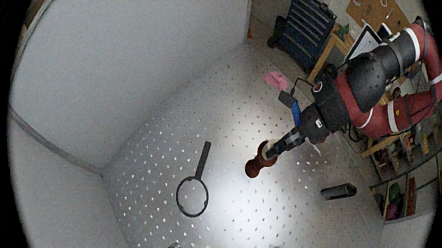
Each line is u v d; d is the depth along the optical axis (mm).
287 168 603
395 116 198
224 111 703
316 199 543
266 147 354
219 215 520
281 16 2064
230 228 500
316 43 1501
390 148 965
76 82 243
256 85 778
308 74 2000
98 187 447
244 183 574
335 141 665
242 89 762
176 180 564
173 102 713
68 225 154
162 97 677
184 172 580
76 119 294
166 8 396
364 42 229
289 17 1623
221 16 630
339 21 1259
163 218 496
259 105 727
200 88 753
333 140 667
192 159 604
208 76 789
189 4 456
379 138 1338
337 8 1168
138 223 470
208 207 530
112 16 253
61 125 228
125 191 517
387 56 138
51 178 150
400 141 827
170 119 674
